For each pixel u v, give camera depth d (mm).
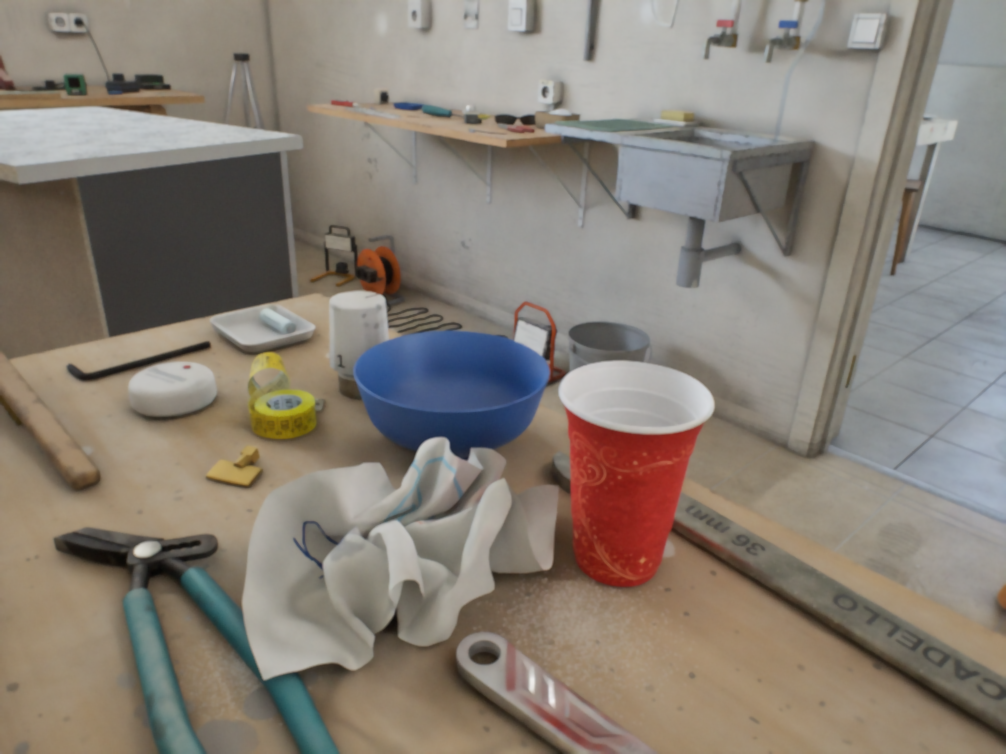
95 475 471
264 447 527
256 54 3640
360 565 356
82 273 1352
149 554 396
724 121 1999
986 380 2615
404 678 342
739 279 2092
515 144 2046
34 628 362
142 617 353
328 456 519
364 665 349
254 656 336
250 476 484
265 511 392
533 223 2642
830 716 331
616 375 415
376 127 3196
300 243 3961
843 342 1937
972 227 4692
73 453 482
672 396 406
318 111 2692
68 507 453
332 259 3708
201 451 519
